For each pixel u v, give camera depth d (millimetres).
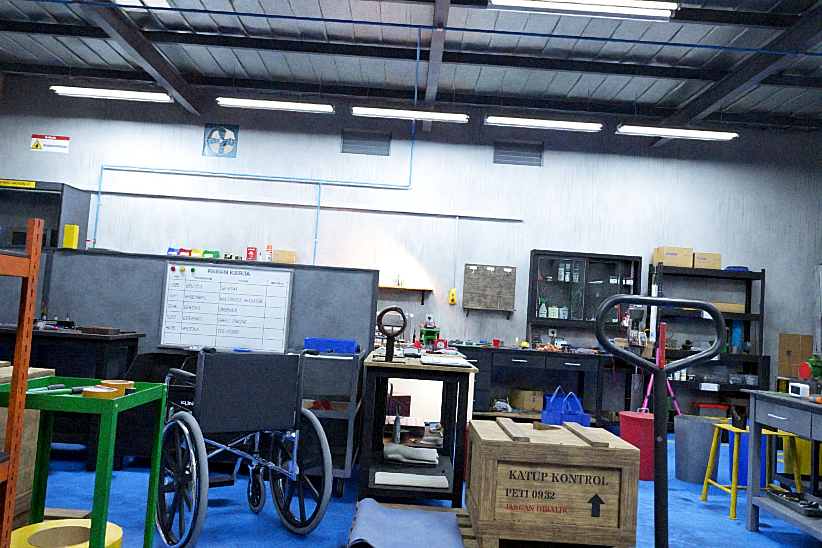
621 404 7324
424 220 7434
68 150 7442
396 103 7517
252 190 7437
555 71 6290
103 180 7428
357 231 7419
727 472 5211
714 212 7472
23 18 5895
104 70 7005
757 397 3681
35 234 1741
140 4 5519
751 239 7457
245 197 7391
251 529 3143
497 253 7418
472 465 3056
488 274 7384
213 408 2880
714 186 7492
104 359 4018
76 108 7477
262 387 3027
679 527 3645
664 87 6511
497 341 6885
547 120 6516
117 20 5363
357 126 7495
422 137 7495
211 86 7036
